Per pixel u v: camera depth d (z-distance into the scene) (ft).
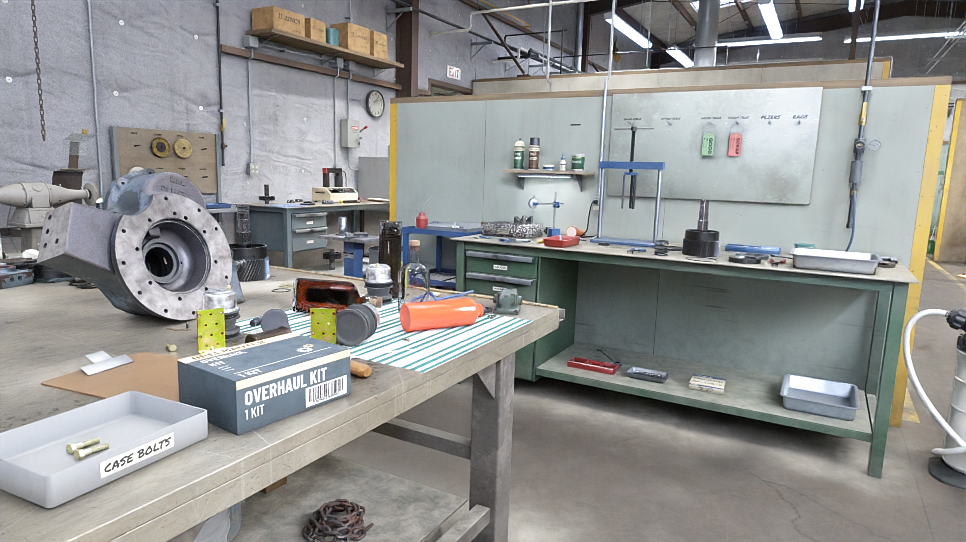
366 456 8.796
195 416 3.055
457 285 11.619
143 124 16.161
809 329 10.898
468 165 13.873
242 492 2.959
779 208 10.891
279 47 19.496
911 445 9.704
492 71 32.066
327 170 20.764
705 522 7.366
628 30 34.779
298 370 3.454
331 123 22.195
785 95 10.570
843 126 10.265
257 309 5.967
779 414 9.259
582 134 12.483
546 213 13.088
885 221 10.144
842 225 10.451
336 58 21.672
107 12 15.109
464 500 6.461
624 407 10.940
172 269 5.711
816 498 7.999
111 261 5.030
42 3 13.839
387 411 3.928
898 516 7.625
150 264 5.890
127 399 3.347
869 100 10.044
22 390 3.714
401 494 6.543
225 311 4.832
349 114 22.744
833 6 50.040
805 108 10.448
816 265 8.759
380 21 23.954
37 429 2.937
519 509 7.531
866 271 8.472
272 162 20.033
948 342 16.115
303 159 21.217
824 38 51.719
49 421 2.984
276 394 3.349
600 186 11.631
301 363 3.466
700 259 9.563
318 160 21.819
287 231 17.763
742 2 44.348
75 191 13.145
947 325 18.059
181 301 5.418
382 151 24.870
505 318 5.884
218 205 17.288
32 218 12.273
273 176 20.158
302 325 5.406
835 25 50.931
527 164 13.161
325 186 20.811
